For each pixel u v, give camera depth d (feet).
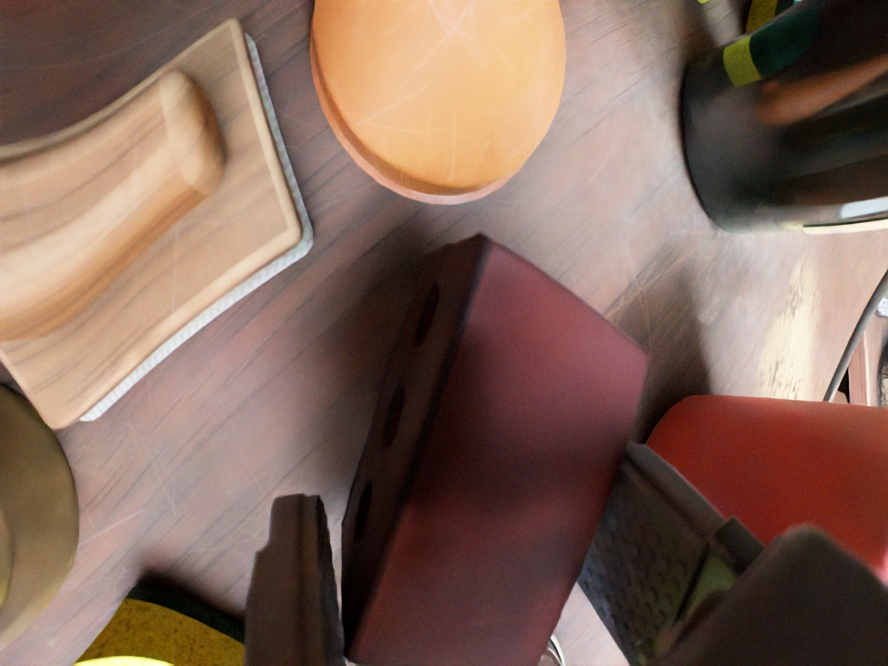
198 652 0.276
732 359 0.552
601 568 0.292
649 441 0.482
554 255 0.425
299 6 0.314
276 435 0.351
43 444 0.256
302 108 0.329
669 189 0.473
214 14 0.285
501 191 0.398
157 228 0.211
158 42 0.269
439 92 0.276
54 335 0.214
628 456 0.277
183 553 0.325
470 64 0.262
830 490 0.222
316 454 0.365
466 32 0.245
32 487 0.241
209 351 0.323
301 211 0.312
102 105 0.258
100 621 0.295
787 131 0.304
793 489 0.252
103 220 0.167
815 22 0.267
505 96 0.292
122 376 0.244
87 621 0.291
